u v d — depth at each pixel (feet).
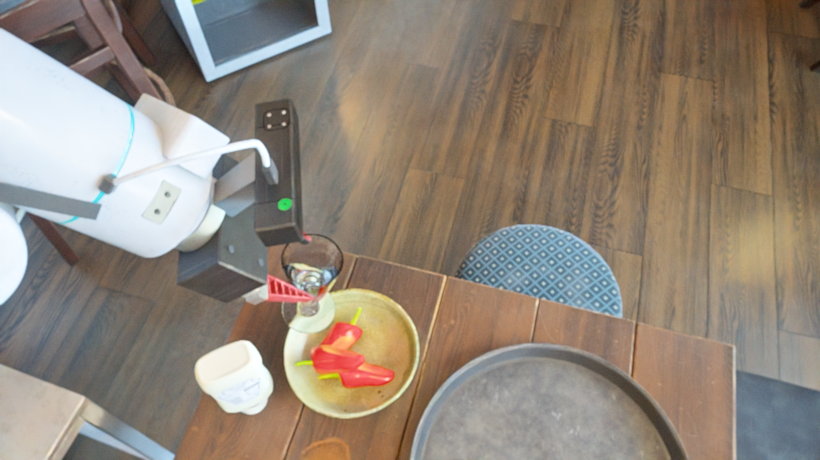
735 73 7.195
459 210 6.215
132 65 5.045
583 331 2.922
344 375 2.644
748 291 5.741
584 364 2.806
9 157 1.230
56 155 1.279
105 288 5.776
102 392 5.263
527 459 2.607
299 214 1.522
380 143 6.665
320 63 7.295
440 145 6.649
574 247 4.197
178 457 2.630
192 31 6.494
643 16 7.708
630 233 6.070
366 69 7.242
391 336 2.830
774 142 6.660
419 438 2.601
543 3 7.840
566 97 7.006
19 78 1.217
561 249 4.176
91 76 6.247
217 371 2.338
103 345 5.482
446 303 2.999
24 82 1.224
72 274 5.850
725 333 5.527
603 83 7.117
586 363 2.799
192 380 5.315
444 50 7.404
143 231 1.483
